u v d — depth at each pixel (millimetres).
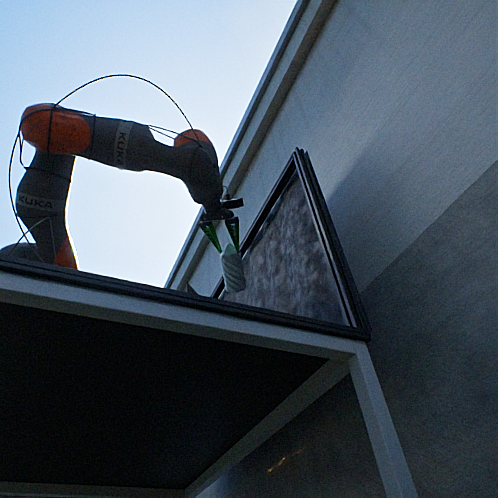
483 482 664
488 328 722
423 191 960
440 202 902
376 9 1391
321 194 1159
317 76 1727
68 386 865
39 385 854
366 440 933
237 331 684
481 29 915
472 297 768
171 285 3364
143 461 1259
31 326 696
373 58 1329
